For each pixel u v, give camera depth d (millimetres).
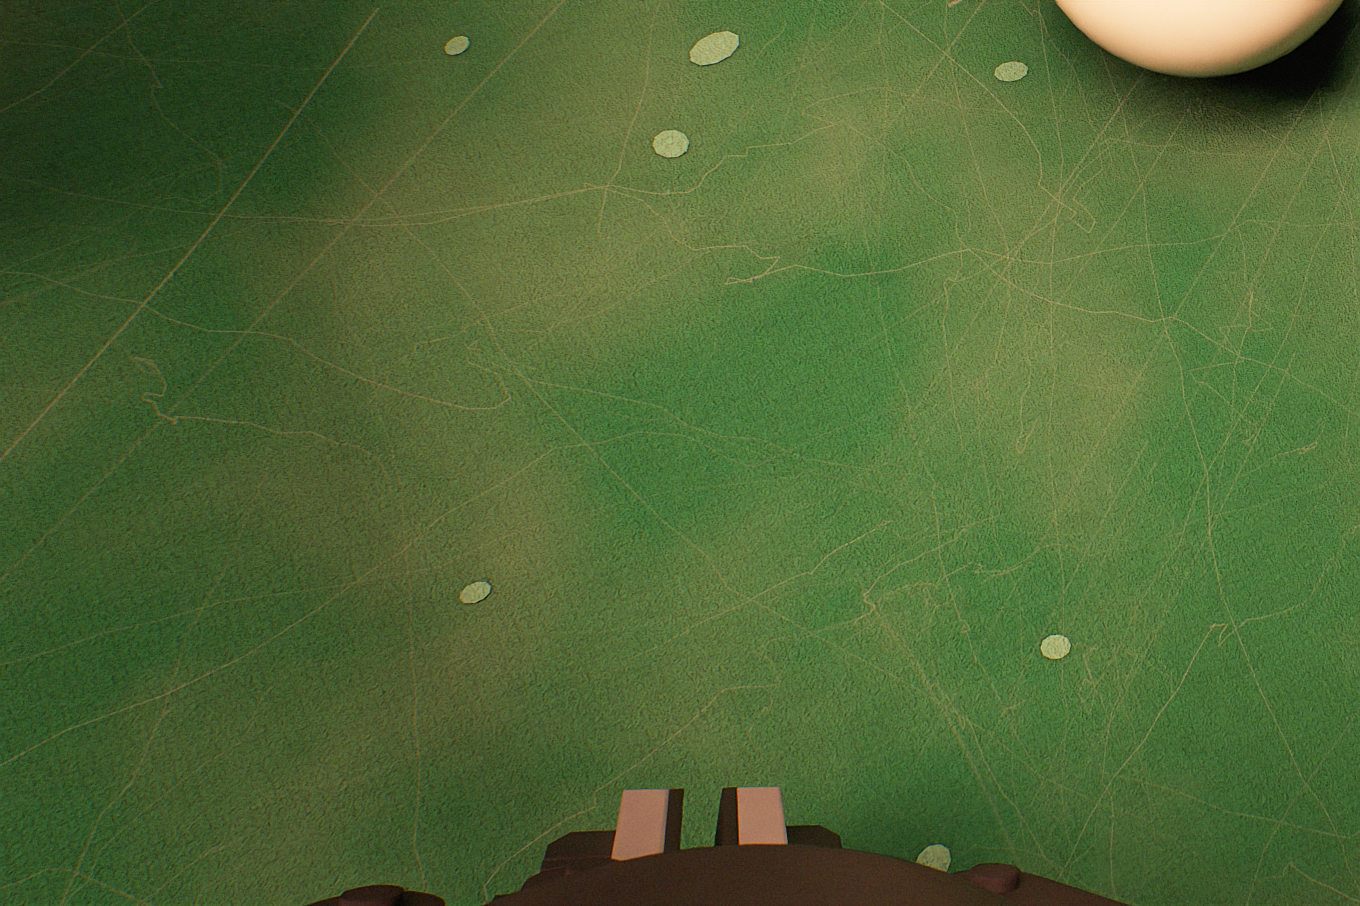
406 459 287
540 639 283
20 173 288
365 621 279
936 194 322
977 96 330
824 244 314
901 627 296
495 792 275
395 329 293
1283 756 305
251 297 290
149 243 289
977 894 124
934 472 306
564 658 283
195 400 283
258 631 275
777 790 244
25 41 295
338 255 295
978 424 310
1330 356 331
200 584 276
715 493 296
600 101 313
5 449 276
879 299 313
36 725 266
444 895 270
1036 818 292
